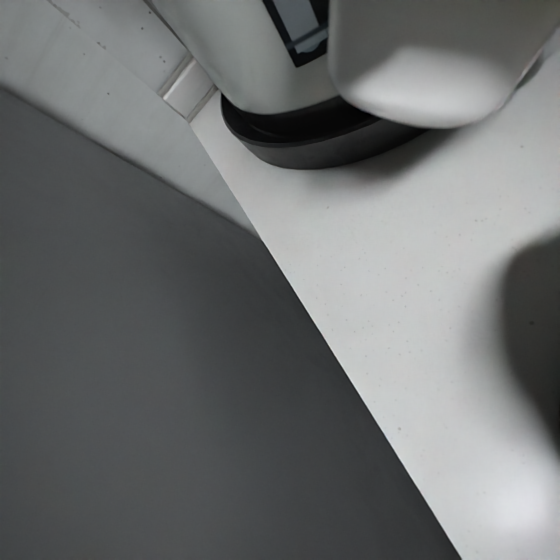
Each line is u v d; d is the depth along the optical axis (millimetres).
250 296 233
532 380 73
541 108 86
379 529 144
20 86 167
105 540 59
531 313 77
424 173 106
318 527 113
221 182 322
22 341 74
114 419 81
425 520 193
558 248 76
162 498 76
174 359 120
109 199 162
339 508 132
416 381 91
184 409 105
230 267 242
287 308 286
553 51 87
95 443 72
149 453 83
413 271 100
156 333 122
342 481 151
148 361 108
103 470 69
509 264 83
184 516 77
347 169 127
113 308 111
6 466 54
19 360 71
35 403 67
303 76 93
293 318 279
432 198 102
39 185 121
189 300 160
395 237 107
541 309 76
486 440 75
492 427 75
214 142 199
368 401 98
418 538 167
